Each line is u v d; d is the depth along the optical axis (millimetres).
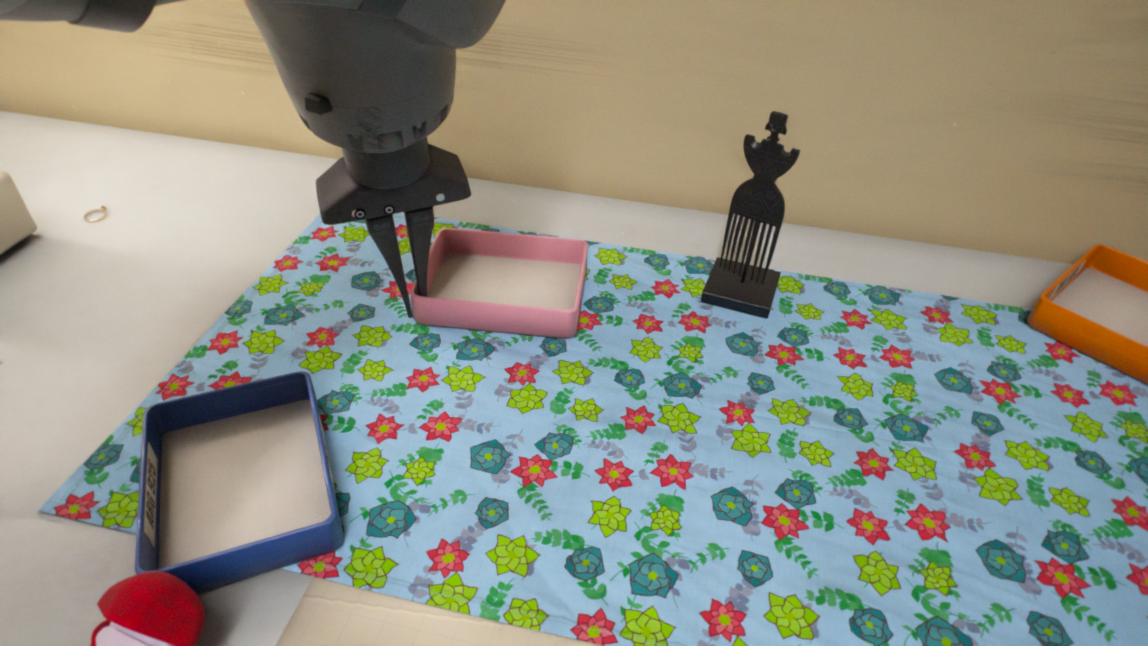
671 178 746
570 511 455
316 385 533
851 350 583
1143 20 570
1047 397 548
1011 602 417
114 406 512
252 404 499
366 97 390
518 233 699
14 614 393
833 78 649
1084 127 628
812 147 693
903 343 592
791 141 694
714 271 640
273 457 472
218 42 765
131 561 420
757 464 489
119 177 759
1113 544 450
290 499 447
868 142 678
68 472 467
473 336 580
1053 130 635
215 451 474
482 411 518
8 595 401
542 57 697
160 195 734
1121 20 573
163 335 571
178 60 790
